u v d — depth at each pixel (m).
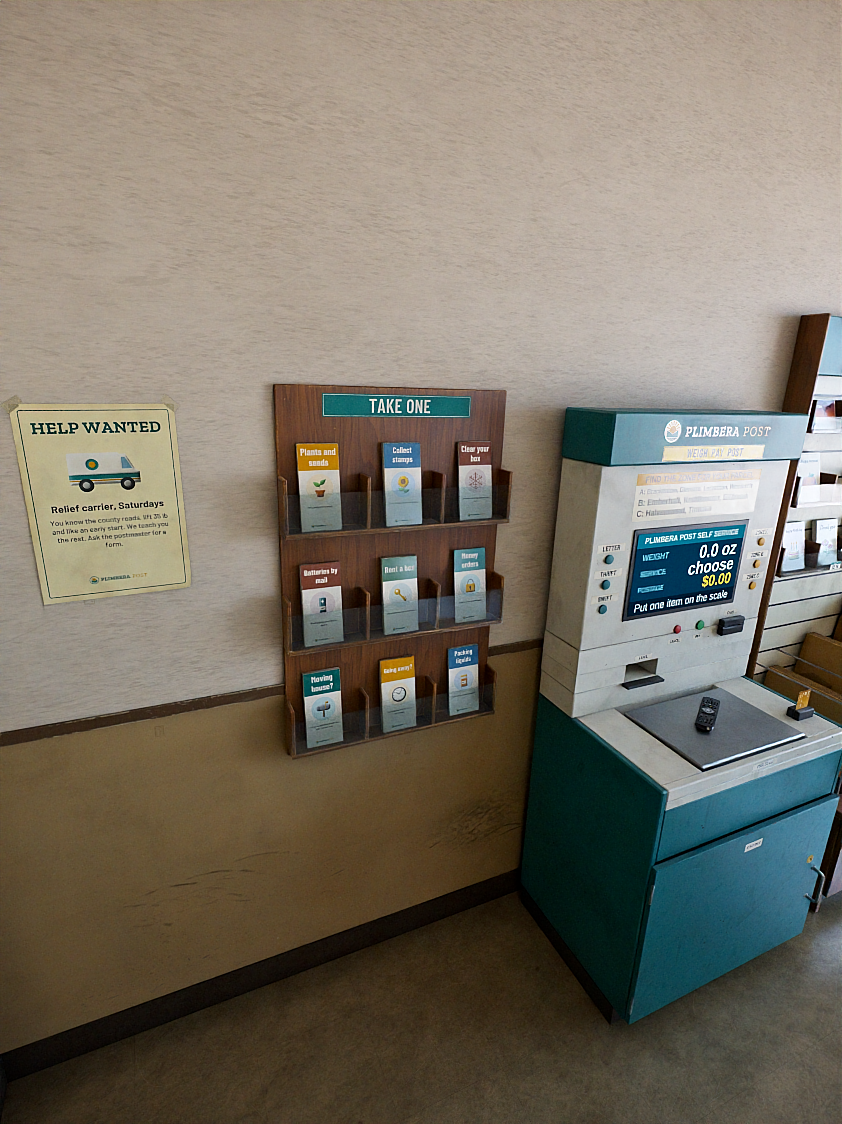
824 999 1.847
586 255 1.601
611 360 1.729
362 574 1.570
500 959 1.938
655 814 1.503
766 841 1.715
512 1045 1.688
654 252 1.689
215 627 1.458
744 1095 1.588
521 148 1.447
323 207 1.301
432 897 2.032
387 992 1.821
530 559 1.807
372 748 1.756
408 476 1.516
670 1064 1.655
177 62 1.127
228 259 1.252
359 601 1.584
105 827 1.482
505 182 1.454
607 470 1.579
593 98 1.488
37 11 1.029
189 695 1.478
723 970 1.824
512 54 1.378
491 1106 1.544
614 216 1.604
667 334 1.788
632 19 1.474
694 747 1.652
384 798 1.826
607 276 1.646
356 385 1.439
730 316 1.872
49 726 1.354
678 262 1.732
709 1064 1.658
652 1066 1.648
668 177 1.640
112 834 1.495
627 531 1.670
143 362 1.240
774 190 1.807
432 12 1.284
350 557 1.542
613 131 1.535
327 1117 1.509
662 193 1.646
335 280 1.353
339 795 1.753
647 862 1.545
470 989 1.839
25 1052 1.555
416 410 1.505
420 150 1.352
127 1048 1.646
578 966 1.867
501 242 1.492
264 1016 1.740
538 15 1.378
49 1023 1.566
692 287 1.778
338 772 1.729
